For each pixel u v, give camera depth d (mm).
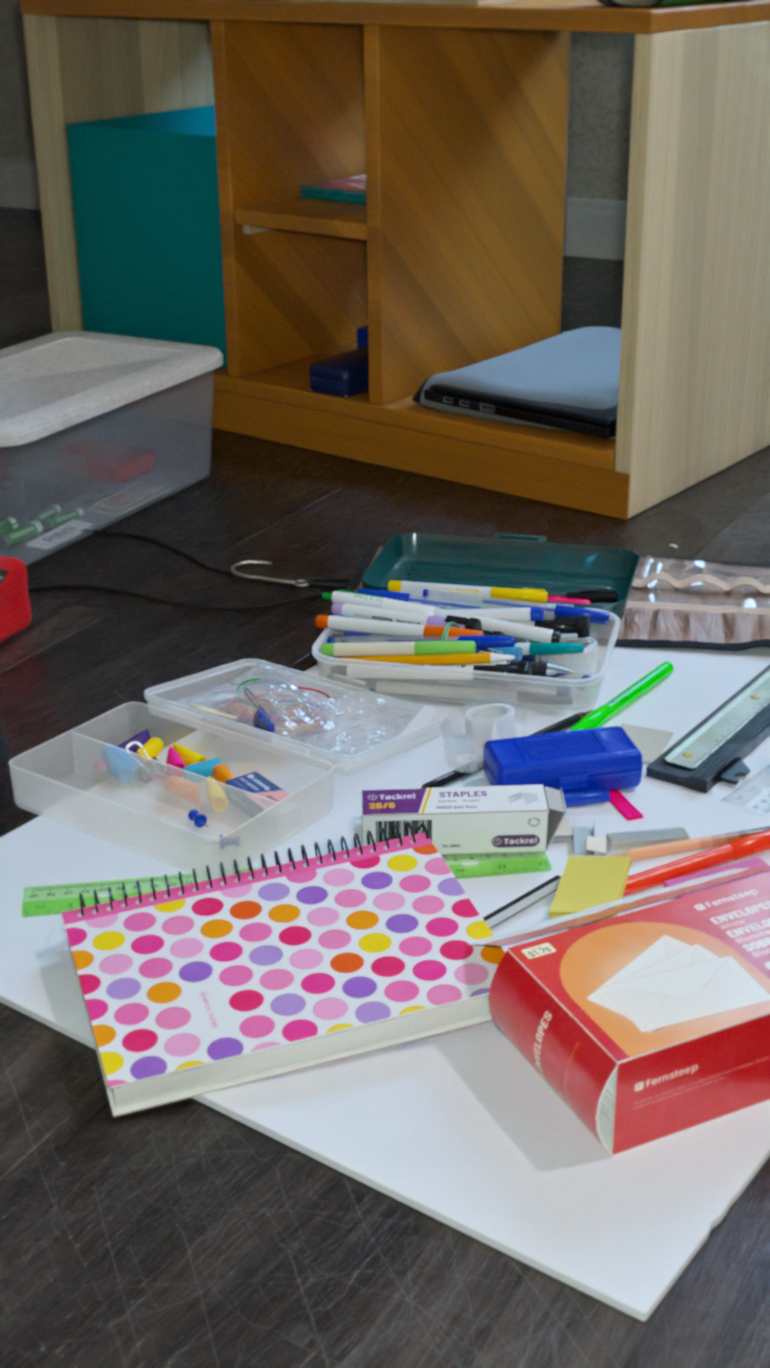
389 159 1617
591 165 2735
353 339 1961
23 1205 736
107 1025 817
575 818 1038
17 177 3320
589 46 2663
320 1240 715
